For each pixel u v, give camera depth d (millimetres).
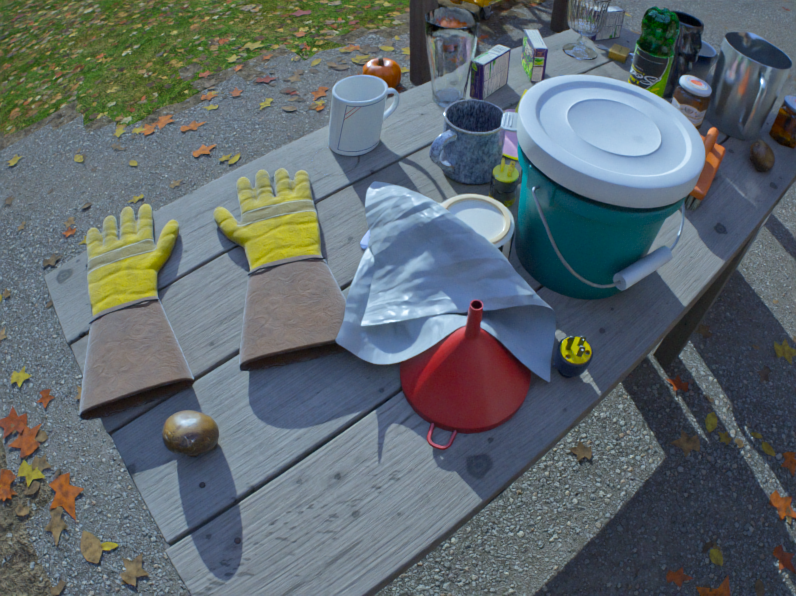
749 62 750
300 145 842
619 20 1062
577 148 516
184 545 470
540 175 537
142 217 731
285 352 577
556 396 566
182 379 562
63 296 662
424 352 559
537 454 528
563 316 631
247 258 682
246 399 571
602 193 492
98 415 551
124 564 1153
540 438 537
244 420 555
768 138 878
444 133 716
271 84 2462
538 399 565
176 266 690
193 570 455
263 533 481
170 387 576
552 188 528
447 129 729
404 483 512
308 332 593
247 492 508
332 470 522
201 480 513
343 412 561
